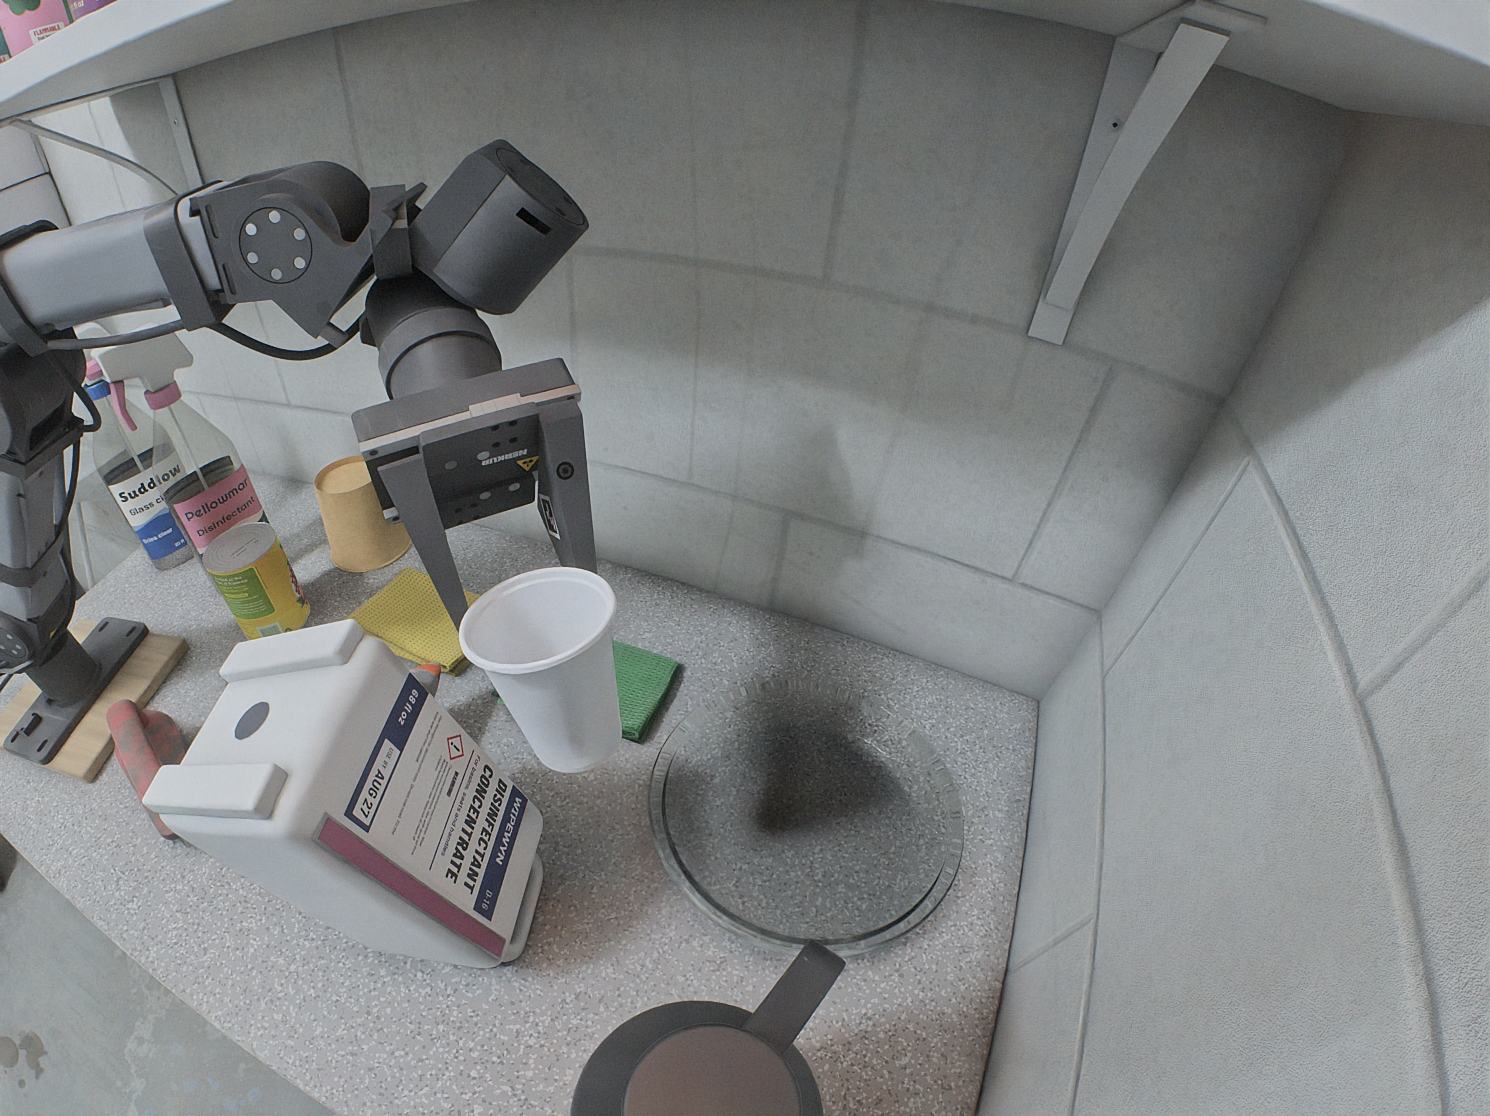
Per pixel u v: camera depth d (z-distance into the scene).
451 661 0.594
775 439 0.522
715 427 0.537
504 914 0.394
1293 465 0.250
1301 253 0.252
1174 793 0.301
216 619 0.661
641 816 0.519
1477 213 0.127
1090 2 0.166
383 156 0.445
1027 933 0.431
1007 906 0.466
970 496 0.482
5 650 0.479
